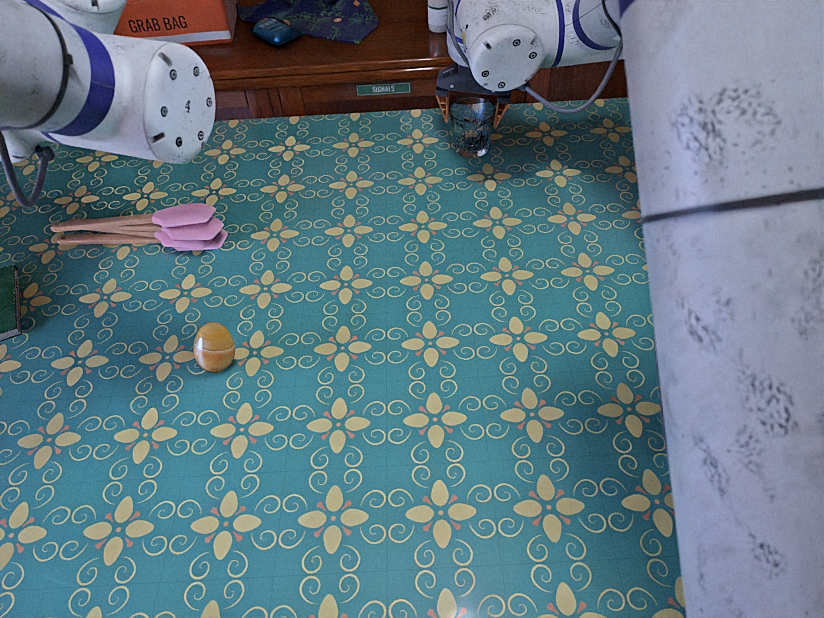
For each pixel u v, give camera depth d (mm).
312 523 741
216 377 886
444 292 974
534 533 722
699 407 325
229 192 1161
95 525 750
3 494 782
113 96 500
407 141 1245
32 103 441
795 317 292
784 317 293
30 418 854
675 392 341
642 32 325
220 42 1468
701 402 323
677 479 353
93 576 711
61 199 1168
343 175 1181
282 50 1435
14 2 429
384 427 821
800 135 285
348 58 1398
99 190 1181
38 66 430
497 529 727
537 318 932
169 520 750
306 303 971
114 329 952
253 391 867
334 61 1392
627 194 1110
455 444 801
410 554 712
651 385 847
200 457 804
